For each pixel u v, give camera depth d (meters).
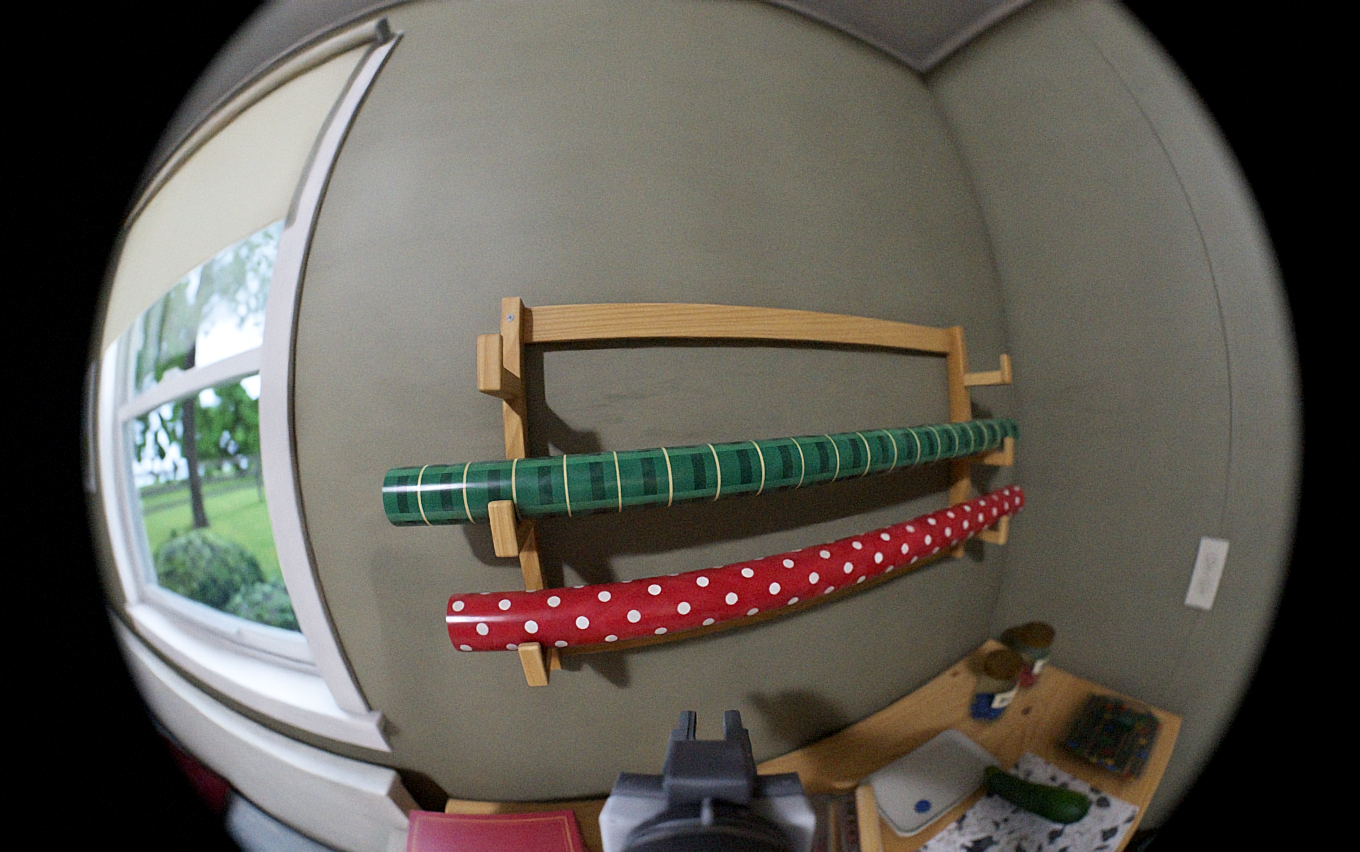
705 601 0.289
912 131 0.490
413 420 0.302
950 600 0.531
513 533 0.233
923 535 0.364
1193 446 0.189
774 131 0.401
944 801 0.252
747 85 0.388
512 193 0.317
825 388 0.428
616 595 0.279
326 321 0.262
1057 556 0.463
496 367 0.226
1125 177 0.201
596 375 0.354
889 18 0.389
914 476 0.479
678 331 0.361
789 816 0.086
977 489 0.535
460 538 0.319
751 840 0.066
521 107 0.307
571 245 0.340
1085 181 0.289
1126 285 0.284
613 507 0.271
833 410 0.432
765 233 0.400
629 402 0.364
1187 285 0.156
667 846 0.063
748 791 0.093
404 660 0.295
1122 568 0.315
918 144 0.492
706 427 0.387
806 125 0.417
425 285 0.298
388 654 0.288
